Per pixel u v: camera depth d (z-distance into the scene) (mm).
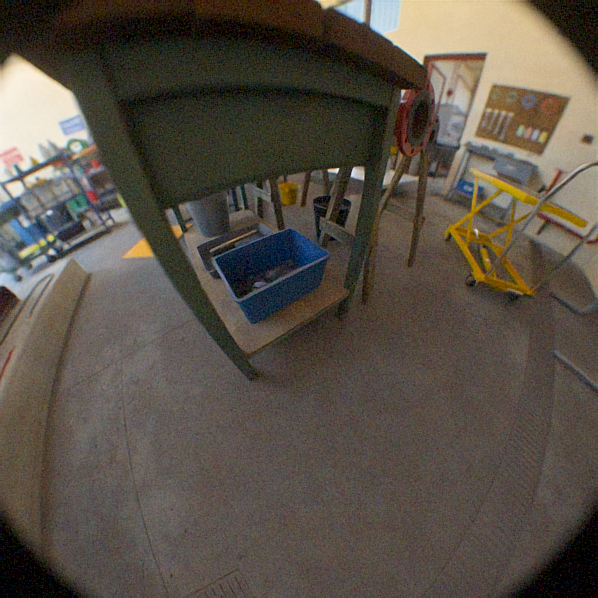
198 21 73
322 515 355
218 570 244
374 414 551
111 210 2755
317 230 1301
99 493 321
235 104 175
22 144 1292
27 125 1205
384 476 414
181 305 923
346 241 780
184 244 1388
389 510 345
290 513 362
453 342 711
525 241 1481
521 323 733
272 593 213
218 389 627
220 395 612
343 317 831
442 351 687
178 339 776
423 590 180
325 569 254
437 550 243
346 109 258
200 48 99
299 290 627
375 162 359
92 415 496
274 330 581
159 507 338
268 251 723
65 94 1355
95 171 2101
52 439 390
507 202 1709
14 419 305
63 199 1284
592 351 515
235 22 84
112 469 384
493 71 1030
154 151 159
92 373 622
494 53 898
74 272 1035
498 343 674
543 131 972
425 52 1430
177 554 257
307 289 658
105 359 679
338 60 168
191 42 92
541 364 551
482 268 1090
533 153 1179
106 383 599
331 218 833
